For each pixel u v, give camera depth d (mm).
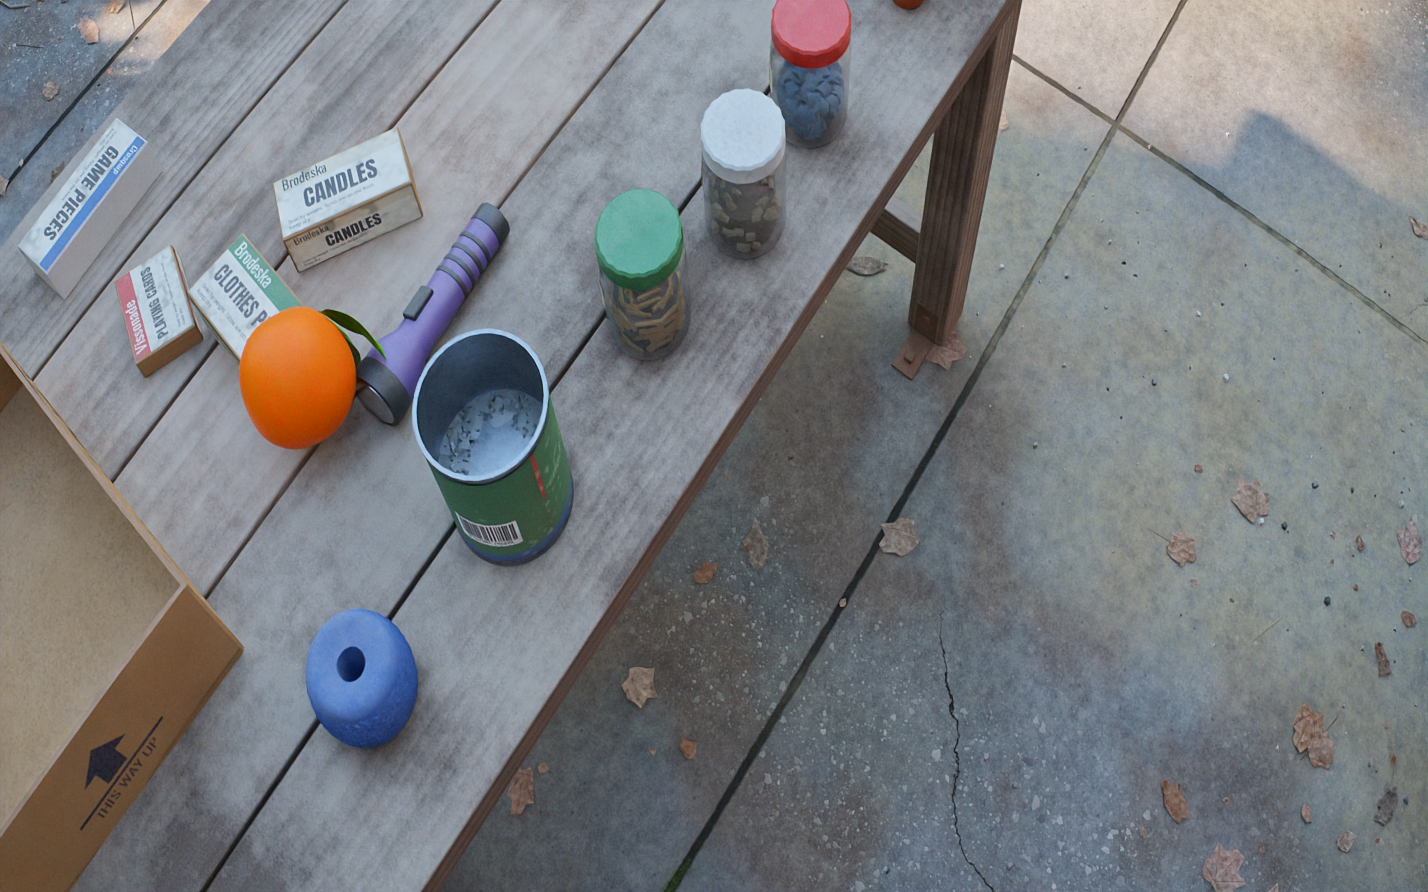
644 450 1049
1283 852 1666
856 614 1833
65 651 991
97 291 1138
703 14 1231
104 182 1136
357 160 1122
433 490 1042
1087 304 2020
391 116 1198
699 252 1122
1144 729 1747
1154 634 1801
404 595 1010
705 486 1921
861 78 1193
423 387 930
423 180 1166
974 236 1835
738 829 1719
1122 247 2061
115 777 906
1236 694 1759
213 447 1065
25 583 1016
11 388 1084
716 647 1822
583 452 1050
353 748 958
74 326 1128
